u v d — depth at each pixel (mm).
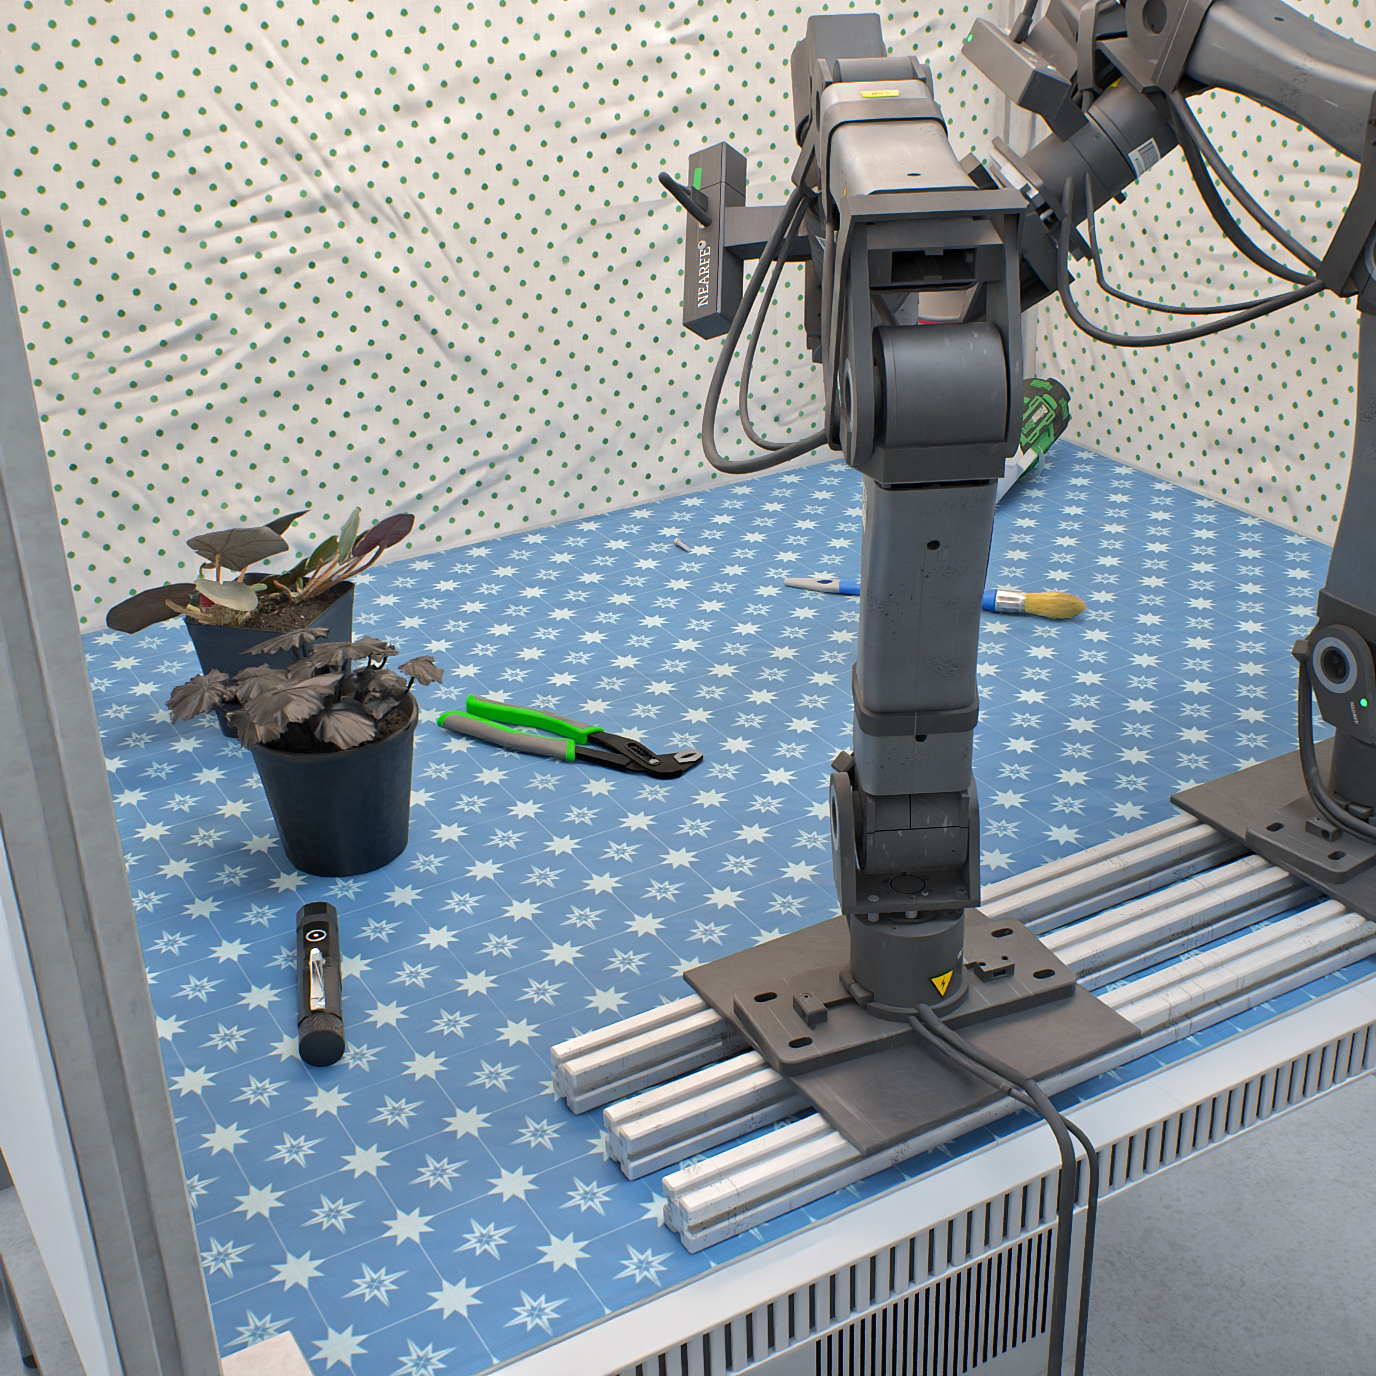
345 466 1747
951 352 856
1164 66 1208
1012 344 853
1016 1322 1500
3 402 611
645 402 1887
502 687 1552
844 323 883
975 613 948
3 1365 1895
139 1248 772
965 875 1040
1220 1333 1579
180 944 1221
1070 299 1254
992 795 1364
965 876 1040
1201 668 1543
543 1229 971
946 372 853
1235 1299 1613
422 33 1633
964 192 847
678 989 1159
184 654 1631
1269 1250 1665
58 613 646
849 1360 1408
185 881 1292
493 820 1354
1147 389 1934
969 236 864
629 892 1261
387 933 1225
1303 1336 1573
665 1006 1092
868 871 1031
